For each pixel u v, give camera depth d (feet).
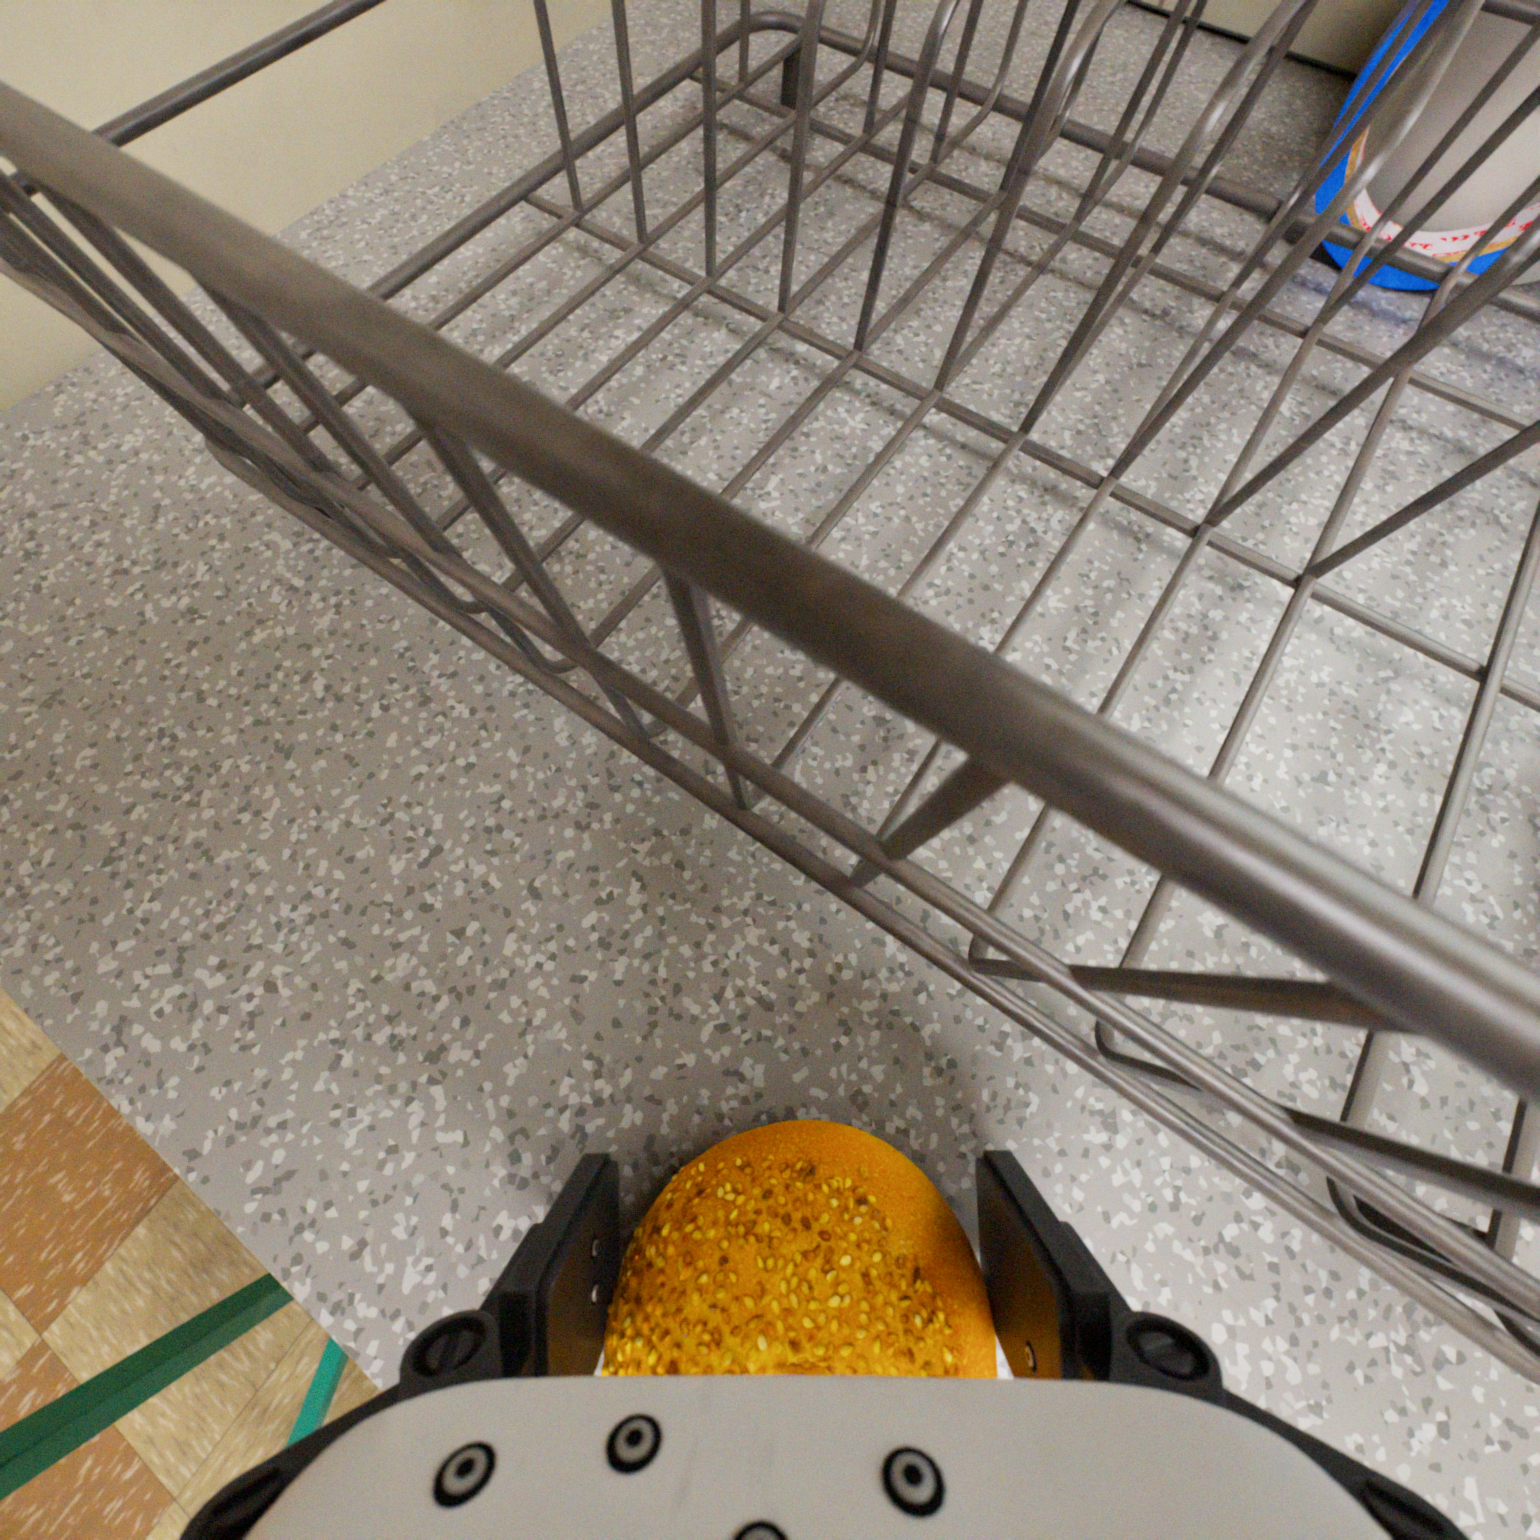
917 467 0.669
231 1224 0.428
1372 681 0.585
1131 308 0.760
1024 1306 0.322
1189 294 0.770
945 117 0.691
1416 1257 0.317
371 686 0.571
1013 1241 0.336
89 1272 2.842
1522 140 0.671
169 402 0.490
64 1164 2.986
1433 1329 0.416
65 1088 3.098
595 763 0.548
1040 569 0.625
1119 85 0.929
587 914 0.503
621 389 0.703
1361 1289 0.423
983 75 0.934
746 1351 0.315
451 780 0.541
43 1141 3.018
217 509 0.639
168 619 0.593
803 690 0.575
